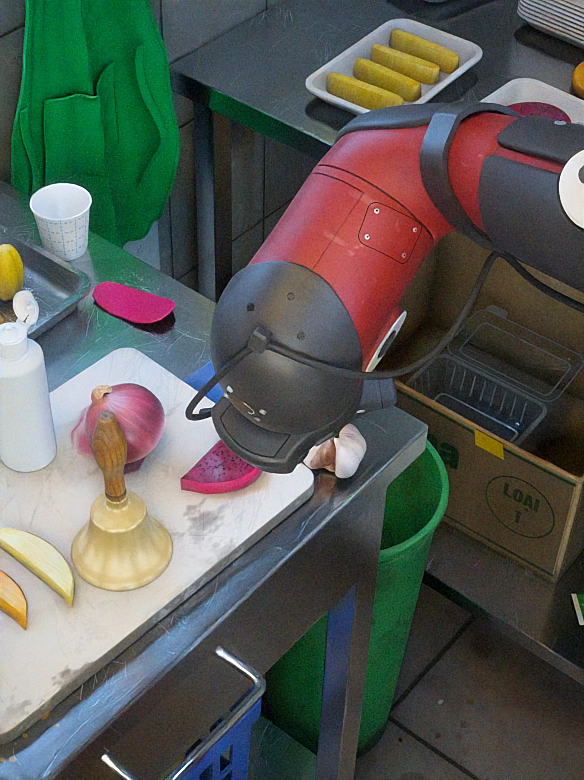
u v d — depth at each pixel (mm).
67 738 992
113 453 998
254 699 1135
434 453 1674
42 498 1138
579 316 2102
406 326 2257
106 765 1055
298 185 2075
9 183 1560
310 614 1249
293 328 738
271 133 1610
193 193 1863
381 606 1654
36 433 1129
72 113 1539
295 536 1136
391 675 1825
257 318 741
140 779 1079
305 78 1655
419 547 1601
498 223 716
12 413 1106
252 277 756
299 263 753
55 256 1348
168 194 1747
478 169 720
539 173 687
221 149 1754
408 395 1900
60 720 1003
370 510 1245
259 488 1152
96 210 1665
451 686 2041
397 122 757
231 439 862
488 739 1976
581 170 668
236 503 1139
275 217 2066
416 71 1642
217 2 1705
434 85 1644
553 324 2146
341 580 1272
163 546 1090
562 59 1704
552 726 1994
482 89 1647
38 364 1088
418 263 783
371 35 1691
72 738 993
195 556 1097
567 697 2031
